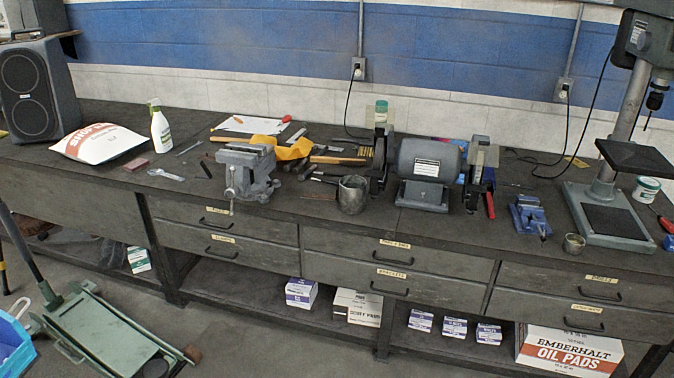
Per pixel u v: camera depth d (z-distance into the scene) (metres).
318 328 1.797
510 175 1.673
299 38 2.000
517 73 1.781
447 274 1.382
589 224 1.285
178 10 2.107
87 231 1.902
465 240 1.274
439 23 1.775
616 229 1.249
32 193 1.900
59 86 1.887
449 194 1.529
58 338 1.701
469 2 1.694
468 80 1.864
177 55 2.250
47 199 1.881
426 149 1.353
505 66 1.782
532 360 1.574
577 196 1.448
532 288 1.308
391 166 1.732
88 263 2.127
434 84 1.921
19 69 1.744
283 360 1.772
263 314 1.863
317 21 1.931
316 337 1.891
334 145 1.920
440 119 1.999
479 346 1.692
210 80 2.271
